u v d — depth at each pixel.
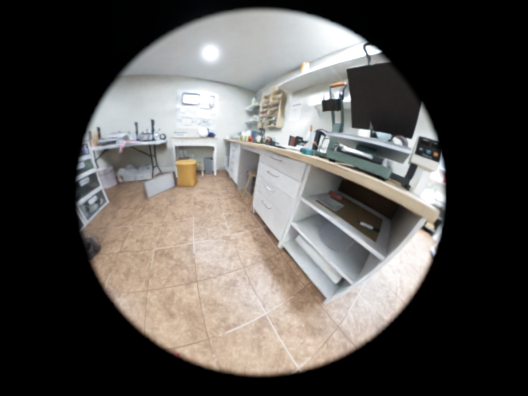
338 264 0.470
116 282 0.314
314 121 1.101
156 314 0.296
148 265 0.509
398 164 0.503
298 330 0.362
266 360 0.231
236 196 1.617
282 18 0.398
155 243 0.674
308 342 0.300
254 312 0.445
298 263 0.701
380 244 0.337
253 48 0.831
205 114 1.952
